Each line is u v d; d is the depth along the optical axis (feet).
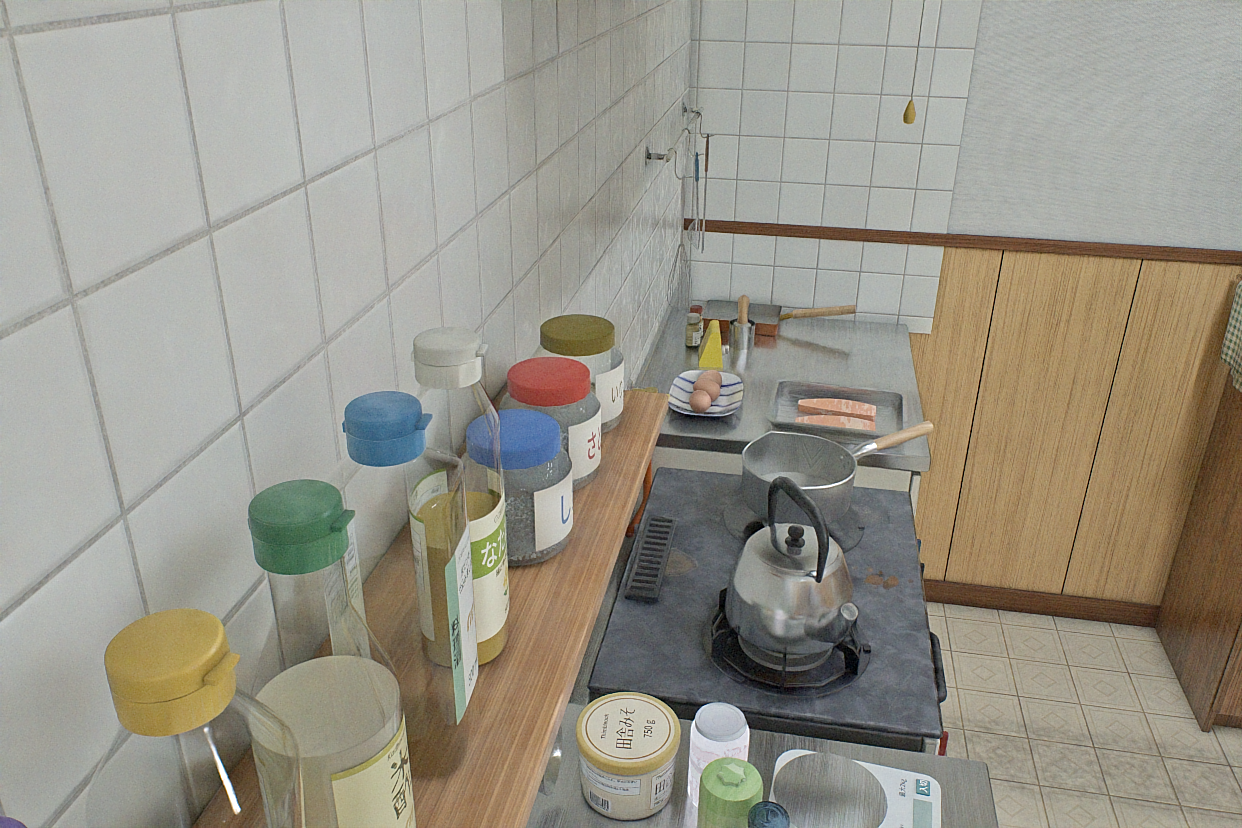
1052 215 7.937
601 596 2.523
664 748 3.733
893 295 8.423
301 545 1.402
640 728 3.824
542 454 2.487
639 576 5.147
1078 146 7.688
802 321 8.541
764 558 4.442
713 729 3.693
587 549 2.657
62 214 1.390
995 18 7.423
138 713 1.124
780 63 7.812
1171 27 7.239
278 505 1.426
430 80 2.663
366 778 1.554
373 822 1.597
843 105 7.857
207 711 1.154
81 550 1.489
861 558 5.385
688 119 8.122
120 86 1.482
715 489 6.022
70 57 1.378
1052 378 8.493
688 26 7.649
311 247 2.102
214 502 1.828
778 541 4.531
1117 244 7.910
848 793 3.796
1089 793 7.506
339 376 2.286
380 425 1.668
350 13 2.180
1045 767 7.733
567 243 4.374
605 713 3.894
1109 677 8.664
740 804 3.325
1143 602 9.225
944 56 7.576
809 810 3.721
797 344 8.076
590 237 4.833
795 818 3.687
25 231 1.327
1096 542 9.058
